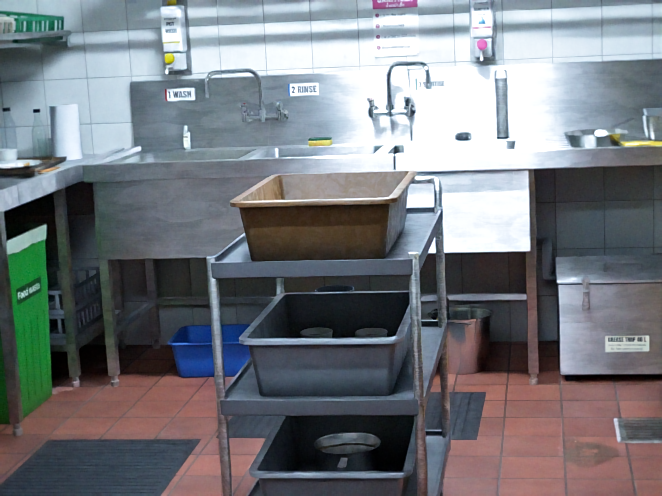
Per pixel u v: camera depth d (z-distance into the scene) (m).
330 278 5.637
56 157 5.440
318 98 5.470
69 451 4.401
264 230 3.056
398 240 3.281
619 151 4.659
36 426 4.712
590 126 5.316
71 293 5.128
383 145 5.363
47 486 4.075
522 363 5.216
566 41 5.298
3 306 4.526
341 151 5.390
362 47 5.432
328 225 3.028
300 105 5.488
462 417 4.552
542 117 5.340
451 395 4.817
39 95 5.690
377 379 3.084
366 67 5.445
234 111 5.537
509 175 4.768
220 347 3.050
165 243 5.023
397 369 3.200
